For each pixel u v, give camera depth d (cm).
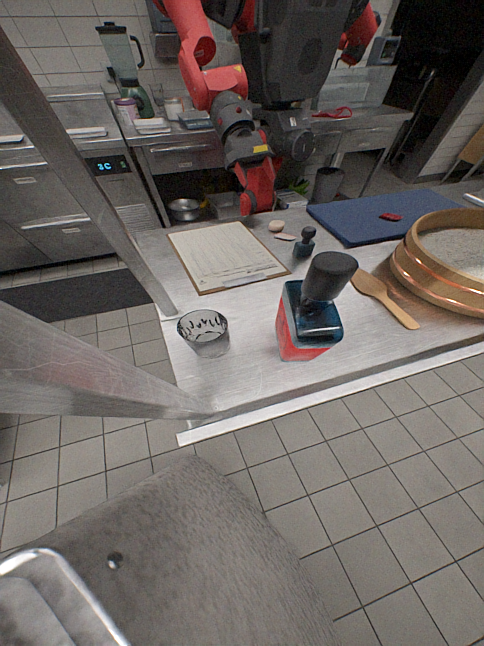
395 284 49.4
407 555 83.4
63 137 16.8
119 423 111.7
